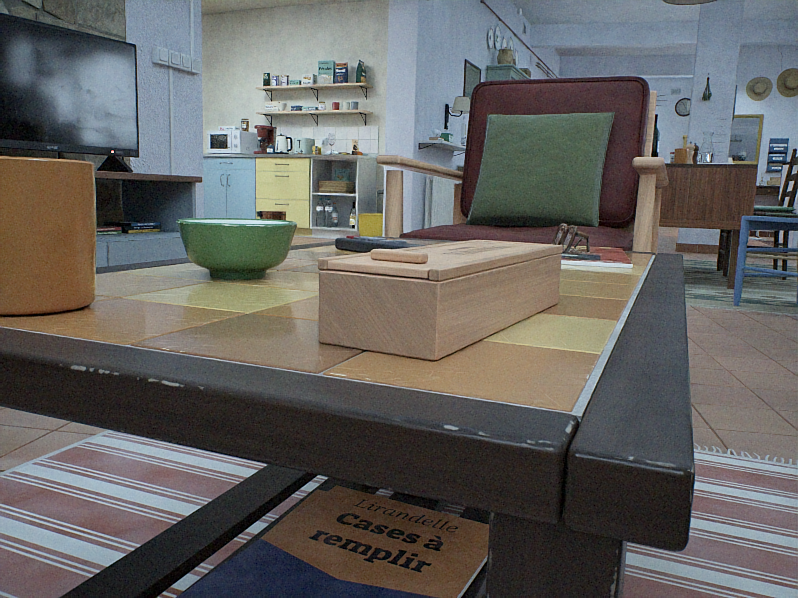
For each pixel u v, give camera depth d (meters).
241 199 7.624
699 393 1.821
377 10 7.218
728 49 6.607
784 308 3.359
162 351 0.337
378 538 0.673
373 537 0.674
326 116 7.618
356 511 0.728
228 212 7.716
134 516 1.038
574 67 12.575
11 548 0.937
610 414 0.256
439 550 0.654
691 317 3.026
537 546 0.250
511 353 0.351
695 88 6.764
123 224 2.699
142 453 1.283
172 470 1.211
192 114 3.399
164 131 3.227
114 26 2.895
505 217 1.920
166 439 0.289
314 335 0.379
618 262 0.830
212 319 0.416
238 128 7.840
